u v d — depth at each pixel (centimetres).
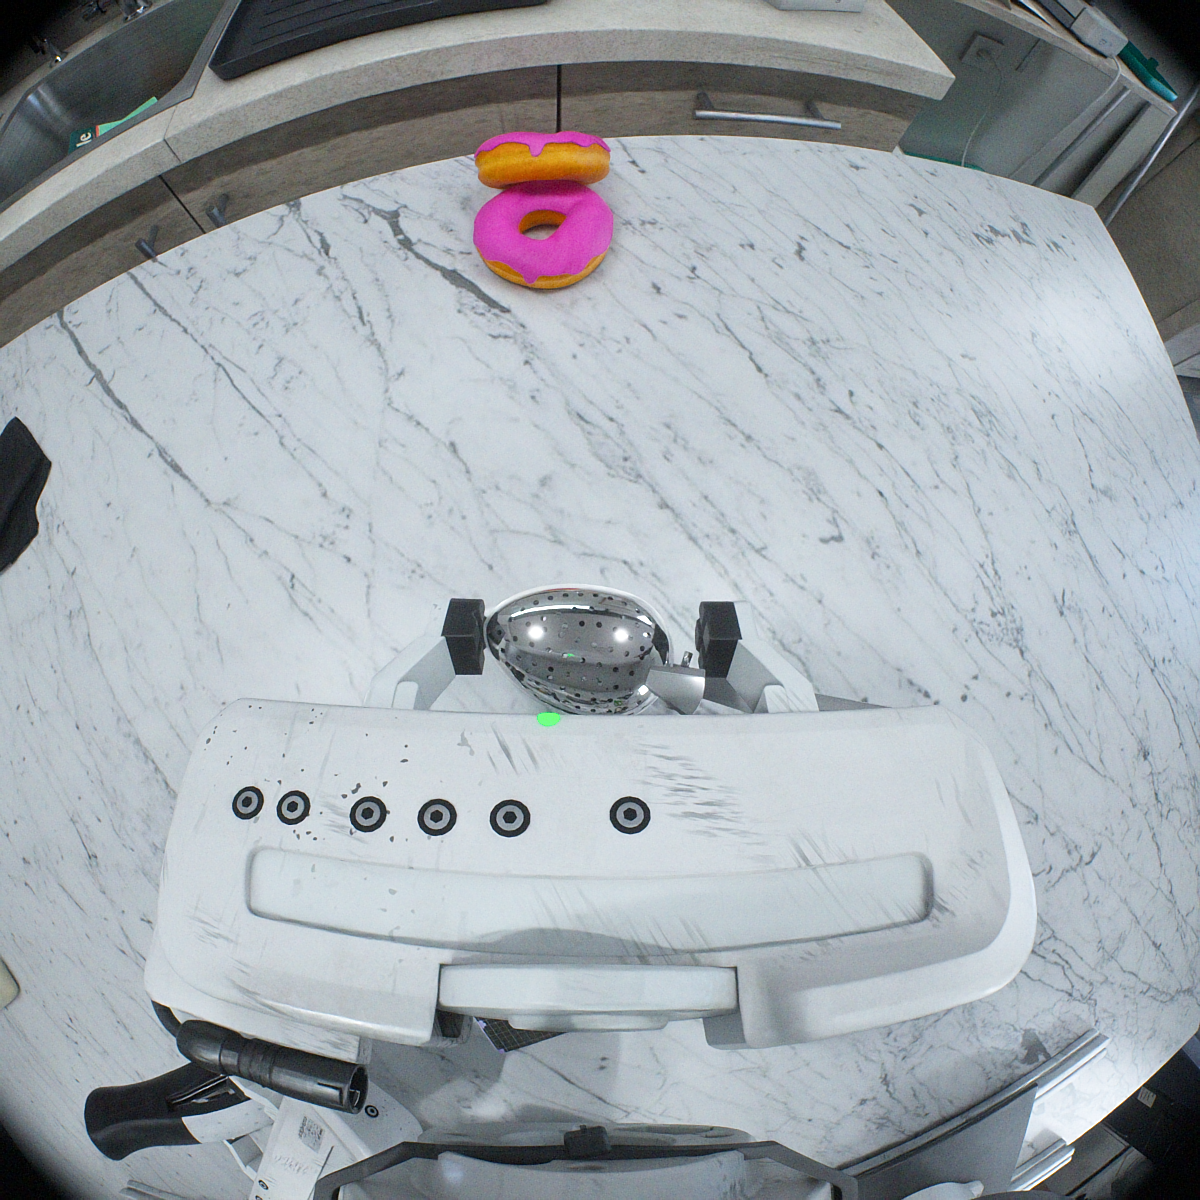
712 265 37.7
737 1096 31.7
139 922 30.4
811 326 37.7
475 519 34.9
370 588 34.1
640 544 35.3
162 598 33.1
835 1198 5.3
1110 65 36.8
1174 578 38.2
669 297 37.2
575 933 9.1
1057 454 38.2
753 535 35.7
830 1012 6.8
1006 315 39.4
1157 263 93.6
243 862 9.3
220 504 34.0
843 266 38.6
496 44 31.2
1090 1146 91.0
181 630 33.0
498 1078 31.1
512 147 29.2
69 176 27.6
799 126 45.8
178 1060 29.0
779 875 9.8
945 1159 27.8
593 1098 31.2
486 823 10.4
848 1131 31.5
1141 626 37.3
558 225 36.3
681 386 36.5
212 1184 26.9
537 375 36.0
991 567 36.7
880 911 9.1
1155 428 39.9
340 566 34.1
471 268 36.7
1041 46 55.1
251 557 33.8
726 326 37.2
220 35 30.1
